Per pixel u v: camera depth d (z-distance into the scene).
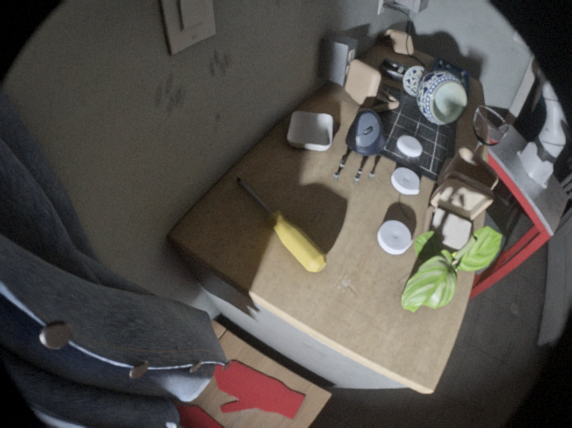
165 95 0.277
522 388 0.846
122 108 0.236
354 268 0.379
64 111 0.176
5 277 0.077
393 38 0.768
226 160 0.458
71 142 0.200
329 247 0.397
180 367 0.233
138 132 0.272
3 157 0.090
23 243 0.123
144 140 0.286
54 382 0.116
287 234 0.377
